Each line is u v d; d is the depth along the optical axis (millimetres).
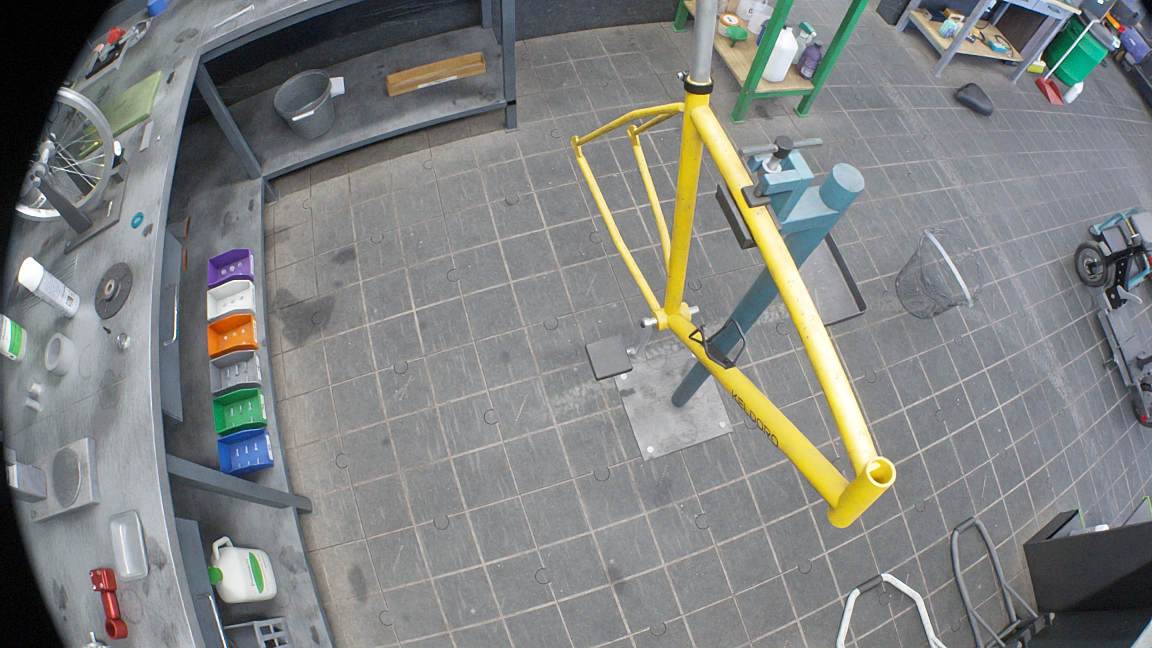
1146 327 2290
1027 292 2160
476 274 1835
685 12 2258
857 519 1723
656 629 1545
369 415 1641
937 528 1744
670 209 2009
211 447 1366
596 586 1568
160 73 972
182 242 1557
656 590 1584
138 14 1086
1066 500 1846
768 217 682
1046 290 2191
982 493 1807
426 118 1825
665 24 2380
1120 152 2900
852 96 2386
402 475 1598
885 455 1808
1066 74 2933
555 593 1547
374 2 1715
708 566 1625
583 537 1611
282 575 1290
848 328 1946
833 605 1621
